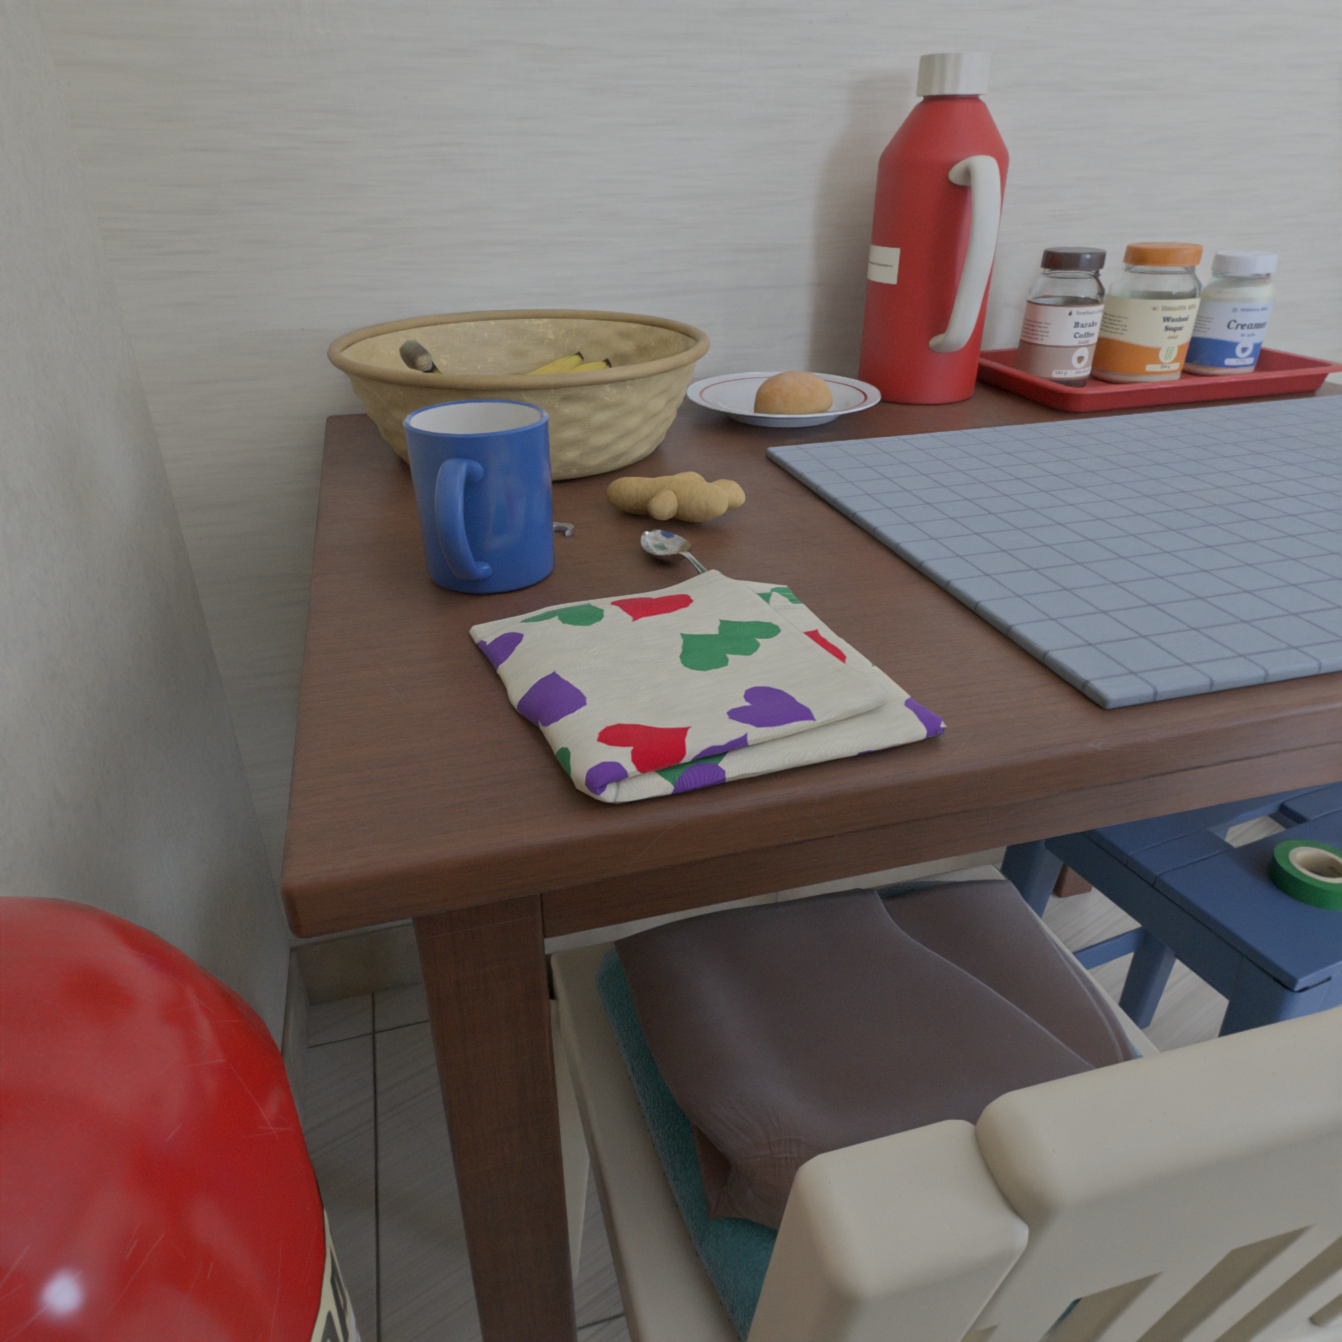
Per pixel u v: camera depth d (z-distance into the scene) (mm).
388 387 678
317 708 439
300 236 849
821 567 580
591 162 884
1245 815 855
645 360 860
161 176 803
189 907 781
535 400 657
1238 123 1037
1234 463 729
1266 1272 322
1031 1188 191
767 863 460
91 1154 163
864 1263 187
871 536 625
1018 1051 573
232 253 841
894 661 475
